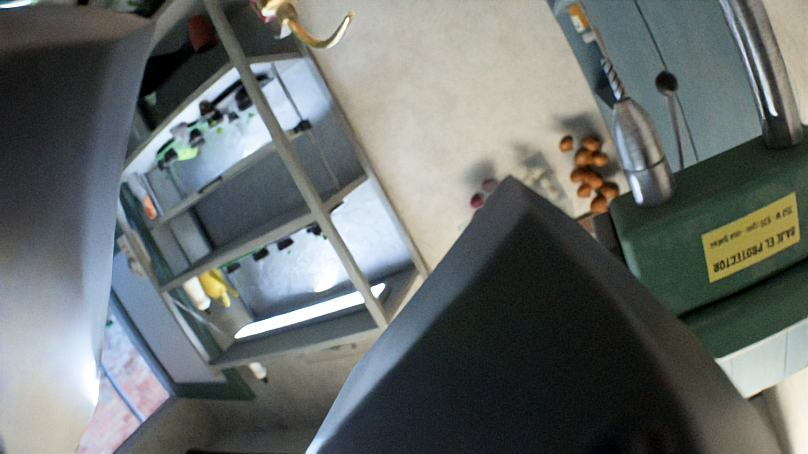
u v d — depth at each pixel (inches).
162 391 256.07
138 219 73.62
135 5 53.85
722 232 11.74
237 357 65.16
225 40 44.15
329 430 2.94
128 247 63.90
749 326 11.78
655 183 13.15
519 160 56.09
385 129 60.59
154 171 79.10
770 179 10.48
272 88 62.78
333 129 62.07
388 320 51.57
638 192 13.81
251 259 76.67
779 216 10.65
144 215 85.11
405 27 54.29
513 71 52.08
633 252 13.22
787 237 10.71
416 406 2.05
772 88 10.21
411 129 59.39
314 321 63.29
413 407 2.07
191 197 62.28
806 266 10.56
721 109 19.54
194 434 100.72
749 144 12.75
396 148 61.13
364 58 57.67
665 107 20.91
